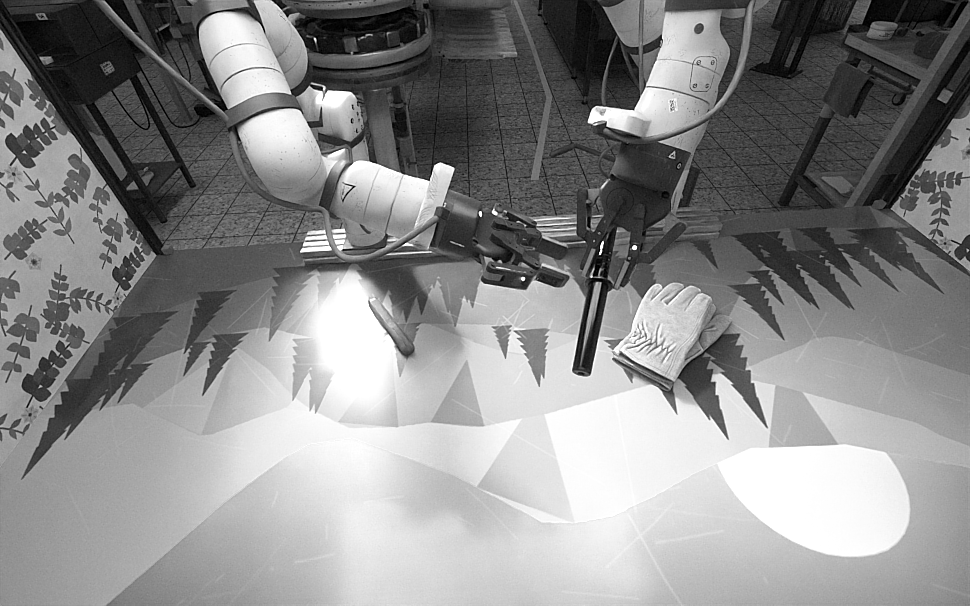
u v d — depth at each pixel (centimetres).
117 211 104.3
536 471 71.4
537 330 92.6
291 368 88.1
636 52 79.5
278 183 46.2
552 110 370.0
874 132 319.7
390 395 82.7
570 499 68.1
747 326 91.0
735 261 105.3
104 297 99.1
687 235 110.5
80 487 72.6
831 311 93.0
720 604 57.9
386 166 187.1
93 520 68.7
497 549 63.6
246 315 99.1
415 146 333.3
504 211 57.4
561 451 73.6
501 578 61.0
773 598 58.2
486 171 302.5
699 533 64.0
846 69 199.2
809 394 79.3
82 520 68.8
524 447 74.4
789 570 60.3
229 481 72.3
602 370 84.8
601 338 90.3
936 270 100.4
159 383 86.8
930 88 159.1
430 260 110.2
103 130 233.7
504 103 384.5
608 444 74.2
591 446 74.0
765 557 61.5
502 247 52.4
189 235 263.0
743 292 98.0
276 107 46.1
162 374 88.3
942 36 172.7
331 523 67.0
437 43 518.6
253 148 45.1
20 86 83.4
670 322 86.8
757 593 58.6
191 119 382.8
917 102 162.5
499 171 301.8
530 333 92.1
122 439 78.5
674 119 46.6
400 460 73.6
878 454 71.1
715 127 335.6
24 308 81.4
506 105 381.3
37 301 83.9
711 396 79.8
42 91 87.7
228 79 46.8
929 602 57.2
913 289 96.5
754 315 93.1
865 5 560.4
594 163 304.3
